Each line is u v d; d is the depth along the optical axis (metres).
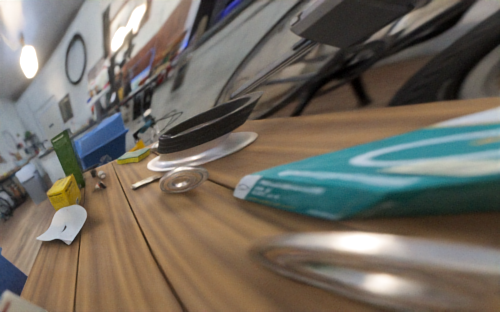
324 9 0.322
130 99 1.647
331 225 0.180
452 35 1.207
